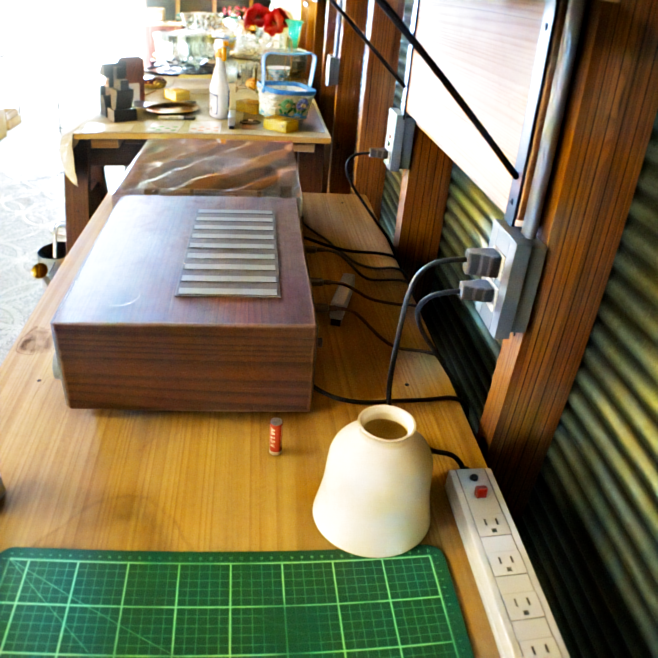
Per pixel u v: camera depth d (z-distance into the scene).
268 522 0.617
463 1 0.783
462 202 1.142
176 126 1.860
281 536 0.602
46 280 2.292
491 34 0.690
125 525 0.591
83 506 0.605
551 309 0.662
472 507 0.619
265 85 1.935
